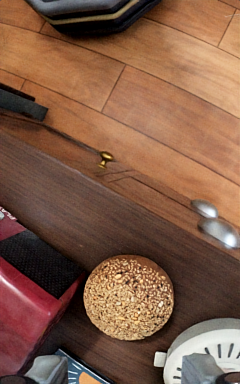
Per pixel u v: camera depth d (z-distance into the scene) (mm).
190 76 814
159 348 294
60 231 303
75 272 271
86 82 895
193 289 276
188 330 277
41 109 896
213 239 363
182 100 831
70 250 303
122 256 260
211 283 271
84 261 301
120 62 859
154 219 276
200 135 834
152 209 288
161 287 237
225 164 827
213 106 811
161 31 813
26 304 202
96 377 309
